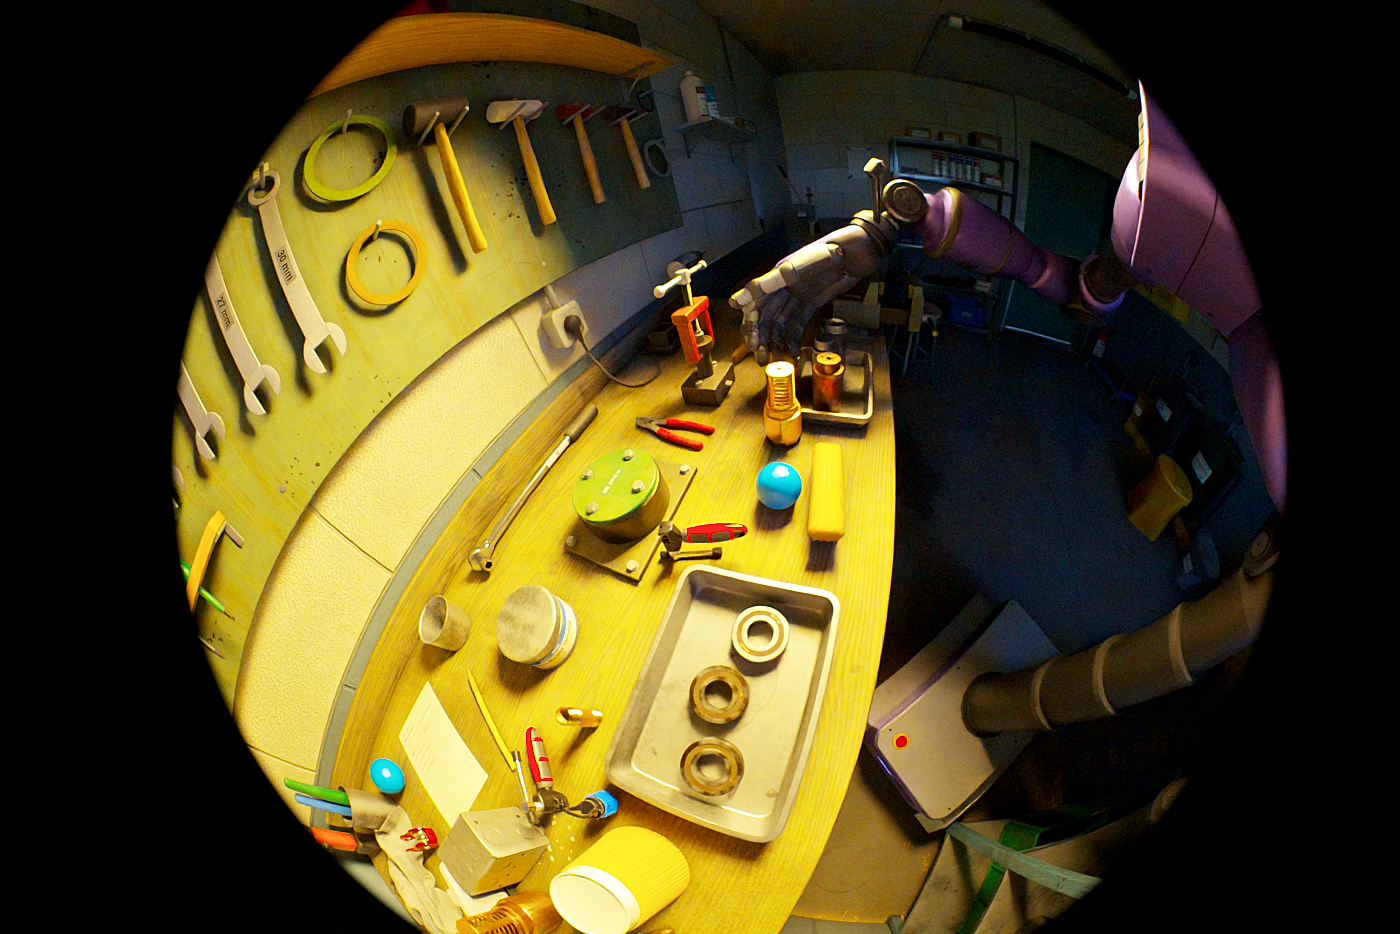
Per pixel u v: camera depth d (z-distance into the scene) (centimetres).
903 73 100.5
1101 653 21.5
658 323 92.0
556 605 31.8
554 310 55.3
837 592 33.0
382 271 21.1
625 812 18.4
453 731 22.9
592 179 48.6
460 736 22.6
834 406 50.2
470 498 45.3
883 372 60.6
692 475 48.1
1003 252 33.0
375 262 19.5
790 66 118.8
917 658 77.8
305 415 15.2
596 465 44.2
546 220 42.8
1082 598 77.3
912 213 35.6
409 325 28.3
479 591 39.4
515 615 30.7
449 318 34.4
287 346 10.5
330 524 20.9
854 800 60.3
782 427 46.7
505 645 27.9
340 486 22.8
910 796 44.3
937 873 25.1
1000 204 151.3
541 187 38.0
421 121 11.7
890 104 130.0
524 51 16.0
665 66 40.4
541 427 59.4
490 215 34.1
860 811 56.7
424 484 37.5
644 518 39.5
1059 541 99.2
